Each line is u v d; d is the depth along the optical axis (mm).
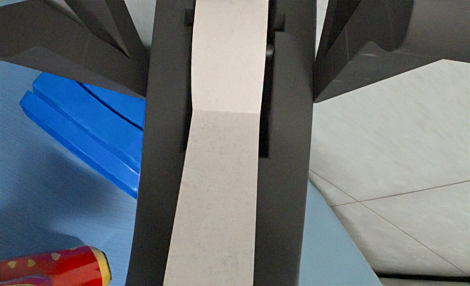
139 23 356
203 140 102
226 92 102
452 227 413
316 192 417
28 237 307
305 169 113
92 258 246
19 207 310
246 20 96
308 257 394
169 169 113
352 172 418
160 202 108
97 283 243
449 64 222
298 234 102
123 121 264
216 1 96
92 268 242
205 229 86
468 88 230
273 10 131
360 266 413
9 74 330
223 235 86
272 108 116
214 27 96
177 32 118
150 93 117
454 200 360
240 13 96
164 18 118
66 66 87
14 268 215
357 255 415
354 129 343
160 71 117
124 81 108
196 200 91
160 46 118
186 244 84
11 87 328
